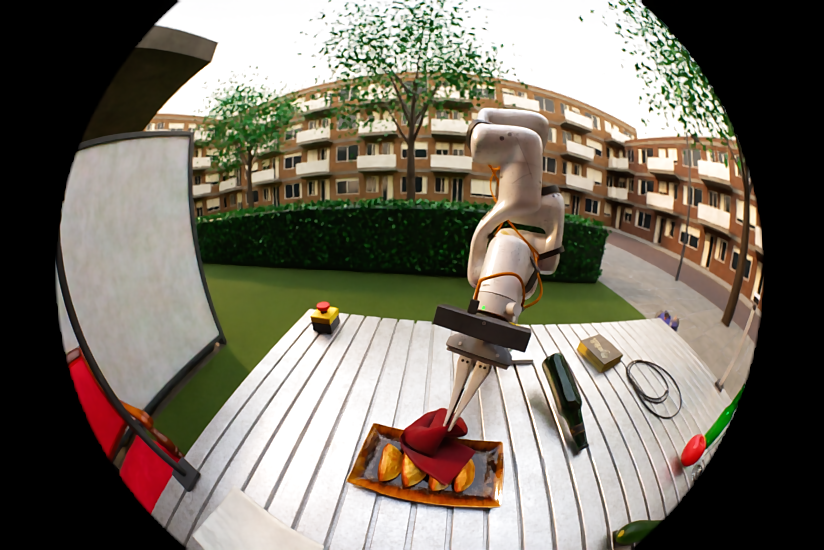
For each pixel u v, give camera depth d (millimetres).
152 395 633
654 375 344
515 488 229
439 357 572
